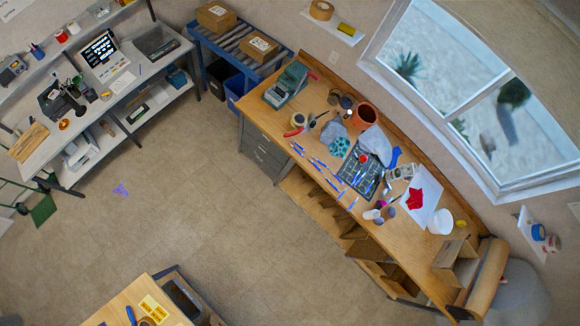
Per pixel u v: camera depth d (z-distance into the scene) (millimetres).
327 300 1805
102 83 1681
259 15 1754
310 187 2080
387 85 1314
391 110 1374
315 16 1186
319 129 1472
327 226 1937
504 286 836
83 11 1431
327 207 1917
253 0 1666
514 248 898
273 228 2093
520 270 790
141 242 2062
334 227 1929
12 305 1720
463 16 657
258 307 1818
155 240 2070
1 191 1849
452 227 1070
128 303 1125
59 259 1971
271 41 1662
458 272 974
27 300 1764
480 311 743
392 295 1638
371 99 1467
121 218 2151
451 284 939
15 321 1561
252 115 1520
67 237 2065
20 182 2021
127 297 1139
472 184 1068
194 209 2180
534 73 497
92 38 1674
